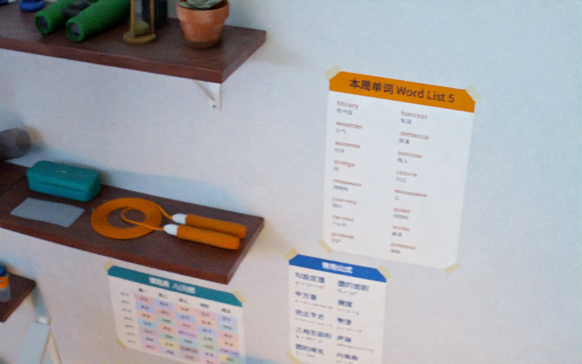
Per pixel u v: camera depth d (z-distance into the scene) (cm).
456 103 146.6
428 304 163.7
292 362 172.9
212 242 145.6
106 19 131.5
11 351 182.7
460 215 155.1
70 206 149.0
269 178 155.4
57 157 158.0
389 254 159.7
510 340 165.7
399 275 161.5
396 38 142.9
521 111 146.4
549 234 155.5
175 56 127.6
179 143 154.1
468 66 143.9
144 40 130.1
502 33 141.2
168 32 136.9
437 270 160.4
